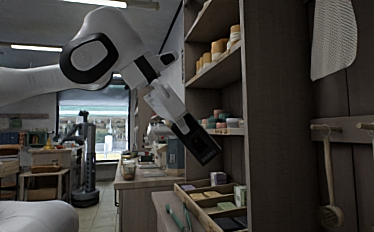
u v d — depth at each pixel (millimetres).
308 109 694
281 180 648
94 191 3899
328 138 574
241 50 676
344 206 597
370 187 535
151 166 1910
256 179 629
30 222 329
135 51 487
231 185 1149
